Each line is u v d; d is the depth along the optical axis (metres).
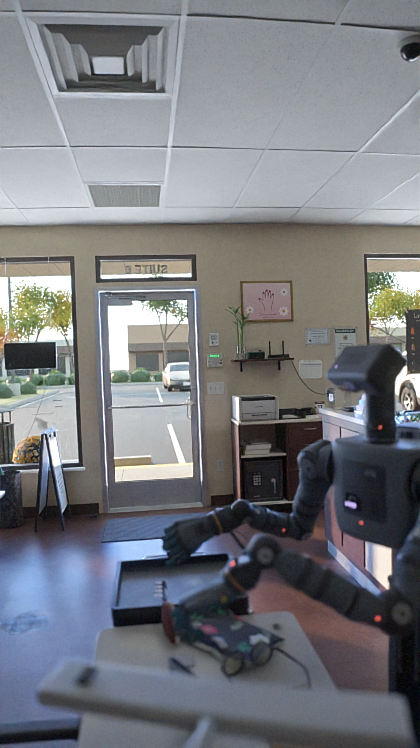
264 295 4.934
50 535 4.189
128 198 3.990
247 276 4.917
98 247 4.730
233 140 2.990
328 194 4.070
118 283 4.762
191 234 4.838
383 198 4.187
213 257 4.871
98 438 4.772
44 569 3.478
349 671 2.209
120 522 4.482
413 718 1.204
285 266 4.963
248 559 0.902
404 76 2.307
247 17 1.873
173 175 3.537
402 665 1.230
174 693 0.456
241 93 2.437
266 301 4.938
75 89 2.360
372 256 5.103
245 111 2.625
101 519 4.596
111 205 4.149
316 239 4.997
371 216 4.748
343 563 3.357
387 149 3.172
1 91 2.310
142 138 2.915
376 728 0.398
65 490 4.642
